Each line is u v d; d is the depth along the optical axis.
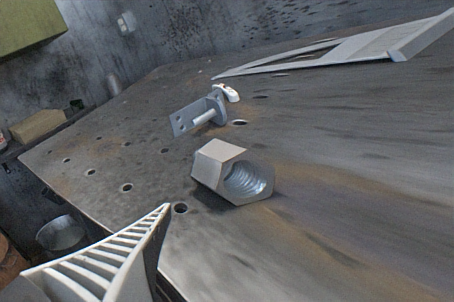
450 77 0.250
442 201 0.157
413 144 0.190
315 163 0.183
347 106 0.235
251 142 0.220
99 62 1.348
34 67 1.184
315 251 0.138
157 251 0.085
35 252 1.105
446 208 0.155
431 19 0.350
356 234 0.144
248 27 0.567
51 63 1.223
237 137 0.236
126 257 0.072
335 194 0.162
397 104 0.228
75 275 0.064
